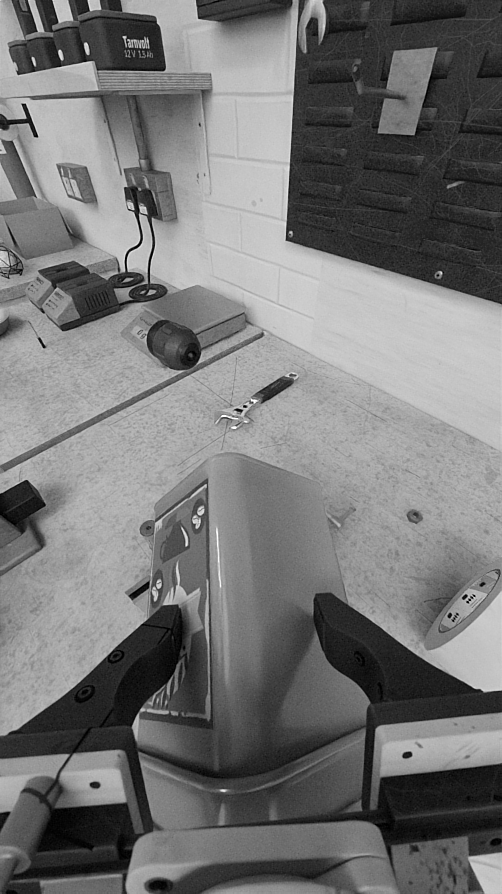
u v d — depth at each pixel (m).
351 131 0.388
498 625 0.225
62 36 0.455
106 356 0.672
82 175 0.920
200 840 0.062
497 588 0.244
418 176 0.364
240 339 0.709
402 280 0.455
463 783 0.078
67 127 0.877
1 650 0.316
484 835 0.073
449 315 0.435
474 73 0.291
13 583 0.360
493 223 0.337
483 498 0.425
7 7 0.776
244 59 0.445
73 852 0.070
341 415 0.538
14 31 0.810
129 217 0.898
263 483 0.183
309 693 0.133
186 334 0.293
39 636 0.324
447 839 0.073
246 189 0.563
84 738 0.082
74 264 0.842
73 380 0.617
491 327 0.406
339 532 0.396
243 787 0.100
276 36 0.401
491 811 0.074
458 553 0.375
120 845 0.073
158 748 0.137
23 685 0.296
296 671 0.134
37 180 1.245
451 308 0.428
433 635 0.290
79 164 0.940
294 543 0.175
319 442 0.498
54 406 0.566
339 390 0.583
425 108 0.324
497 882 0.207
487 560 0.369
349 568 0.366
